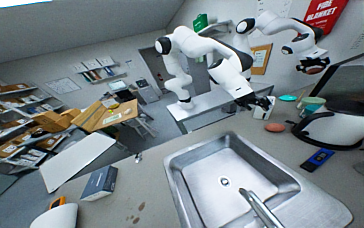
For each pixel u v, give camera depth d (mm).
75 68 2576
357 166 320
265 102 380
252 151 471
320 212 267
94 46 2624
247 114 687
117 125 2645
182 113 921
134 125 1679
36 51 2175
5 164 1806
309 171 343
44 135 1220
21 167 1825
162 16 2100
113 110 1872
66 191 496
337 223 247
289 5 813
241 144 524
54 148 2359
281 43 976
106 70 2892
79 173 635
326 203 278
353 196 279
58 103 3092
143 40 2890
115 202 403
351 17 635
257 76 1354
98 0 1215
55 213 343
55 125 1170
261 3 944
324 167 348
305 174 343
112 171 497
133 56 3032
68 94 3043
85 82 3010
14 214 1207
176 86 781
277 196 385
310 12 729
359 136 334
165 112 2658
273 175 422
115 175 501
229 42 1434
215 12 1372
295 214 274
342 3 618
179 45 479
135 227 326
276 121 575
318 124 381
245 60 382
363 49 655
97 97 3361
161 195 388
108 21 1741
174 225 310
